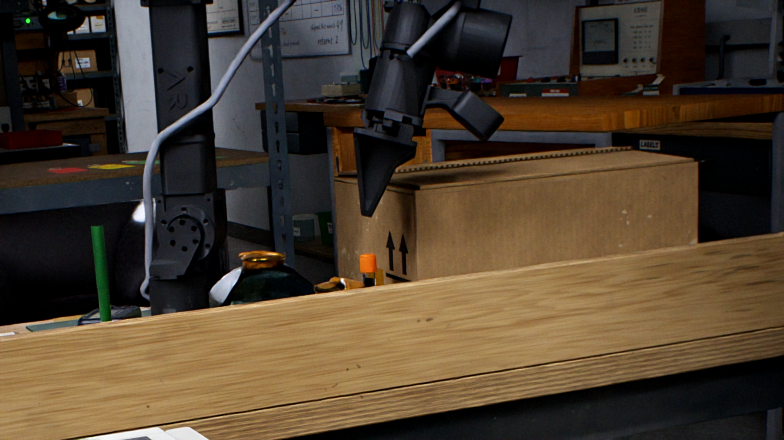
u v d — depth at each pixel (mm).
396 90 1397
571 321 1334
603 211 1526
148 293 1534
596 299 1338
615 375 1364
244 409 1239
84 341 1177
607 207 1526
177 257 1483
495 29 1377
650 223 1545
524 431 1372
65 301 4114
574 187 1510
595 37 4760
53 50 8338
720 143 3672
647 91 3990
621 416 1406
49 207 2878
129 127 10446
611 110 2916
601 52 4729
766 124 3461
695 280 1372
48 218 4371
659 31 4420
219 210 1519
